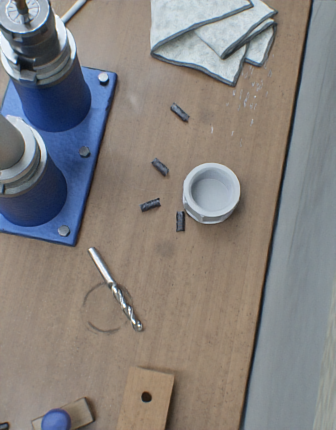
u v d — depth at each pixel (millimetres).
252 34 724
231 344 647
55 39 572
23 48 556
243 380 638
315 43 679
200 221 670
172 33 709
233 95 723
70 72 601
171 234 678
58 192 646
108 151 702
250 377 658
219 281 665
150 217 682
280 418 460
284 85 727
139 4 753
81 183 679
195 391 635
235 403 632
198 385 636
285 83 728
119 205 686
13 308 654
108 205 685
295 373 440
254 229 680
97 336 648
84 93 673
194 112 716
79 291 660
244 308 658
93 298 658
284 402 457
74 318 652
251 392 629
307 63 711
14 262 667
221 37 711
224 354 645
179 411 629
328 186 457
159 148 704
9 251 670
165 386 601
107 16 748
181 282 664
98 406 629
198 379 638
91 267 667
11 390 632
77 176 681
